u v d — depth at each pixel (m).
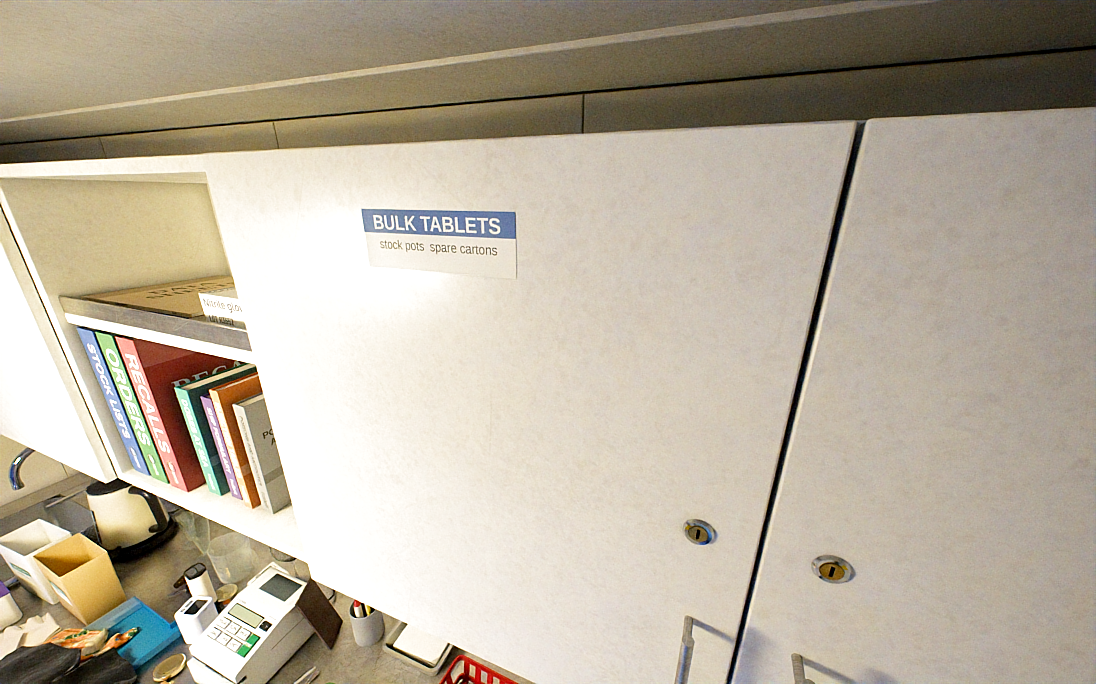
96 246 0.740
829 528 0.291
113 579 1.048
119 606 1.050
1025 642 0.266
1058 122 0.190
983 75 0.410
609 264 0.291
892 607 0.291
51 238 0.689
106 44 0.385
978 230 0.212
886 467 0.264
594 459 0.348
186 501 0.743
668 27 0.353
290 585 0.991
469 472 0.411
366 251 0.371
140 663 0.935
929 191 0.214
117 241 0.764
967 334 0.227
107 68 0.459
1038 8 0.301
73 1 0.300
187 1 0.299
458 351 0.367
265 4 0.303
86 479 1.548
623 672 0.418
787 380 0.270
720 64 0.431
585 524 0.375
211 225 0.901
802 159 0.230
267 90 0.550
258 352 0.482
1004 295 0.216
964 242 0.215
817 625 0.318
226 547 1.253
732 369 0.281
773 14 0.325
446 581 0.484
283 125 0.763
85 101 0.623
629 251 0.282
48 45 0.389
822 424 0.270
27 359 0.761
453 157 0.310
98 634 0.965
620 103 0.540
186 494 0.760
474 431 0.391
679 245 0.269
